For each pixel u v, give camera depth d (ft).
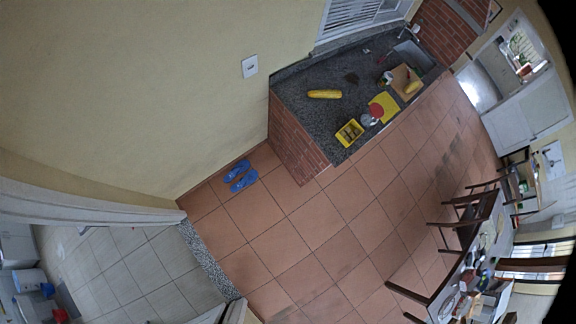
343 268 5.244
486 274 2.562
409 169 6.006
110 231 5.376
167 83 1.982
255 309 4.931
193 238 5.451
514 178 3.015
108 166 2.335
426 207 5.657
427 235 5.402
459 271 2.823
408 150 6.181
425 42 3.913
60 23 0.568
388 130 6.353
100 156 2.059
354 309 4.865
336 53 3.507
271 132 5.070
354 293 5.017
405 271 5.115
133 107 1.902
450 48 3.229
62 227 5.244
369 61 3.534
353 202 5.740
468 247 3.004
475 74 7.857
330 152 3.018
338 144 3.051
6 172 0.643
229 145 4.700
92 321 4.242
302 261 5.322
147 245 5.339
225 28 1.789
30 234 4.565
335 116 3.172
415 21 3.705
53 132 1.194
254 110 3.953
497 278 4.028
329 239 5.482
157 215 3.848
